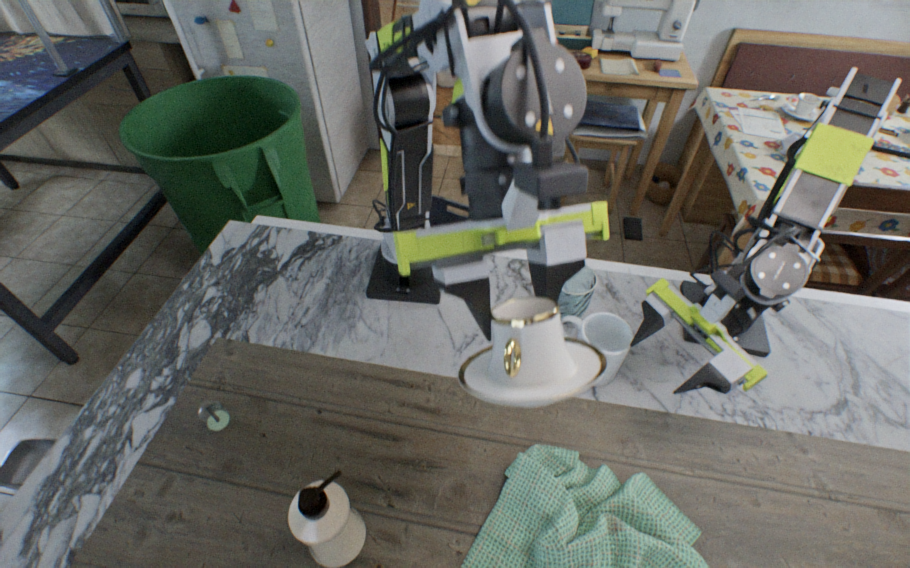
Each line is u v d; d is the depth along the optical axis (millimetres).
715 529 605
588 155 2707
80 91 1729
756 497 632
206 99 1860
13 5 1877
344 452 674
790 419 711
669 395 739
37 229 2384
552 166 293
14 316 1590
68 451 671
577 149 2238
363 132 2720
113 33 1892
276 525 606
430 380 755
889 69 2066
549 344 355
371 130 2815
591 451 676
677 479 649
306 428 698
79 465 657
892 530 603
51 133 2505
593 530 557
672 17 1917
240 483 642
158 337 810
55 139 2534
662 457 670
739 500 629
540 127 279
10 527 601
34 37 1940
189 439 684
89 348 1886
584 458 669
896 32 2001
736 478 649
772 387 749
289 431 694
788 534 600
